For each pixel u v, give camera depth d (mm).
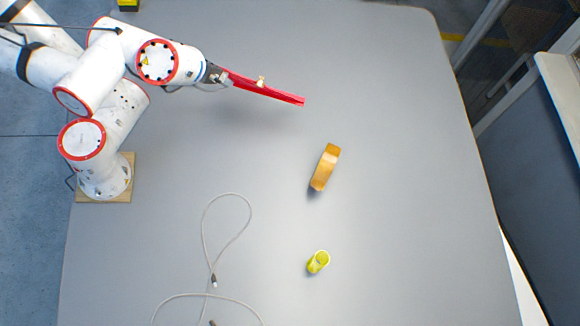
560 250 1490
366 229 1153
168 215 1076
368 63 1443
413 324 1050
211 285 1013
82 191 1048
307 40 1445
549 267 1546
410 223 1185
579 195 1401
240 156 1191
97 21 662
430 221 1199
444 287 1112
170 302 977
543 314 1301
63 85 595
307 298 1039
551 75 1385
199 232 1070
